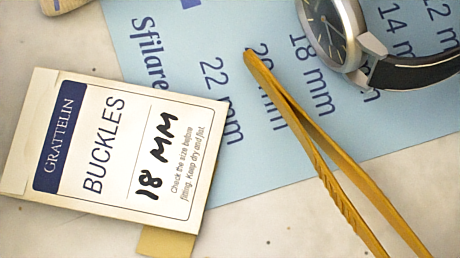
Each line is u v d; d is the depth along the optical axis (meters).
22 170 0.419
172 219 0.413
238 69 0.434
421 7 0.438
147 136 0.421
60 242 0.417
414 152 0.421
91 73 0.438
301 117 0.412
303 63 0.434
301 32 0.438
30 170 0.419
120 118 0.423
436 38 0.434
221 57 0.436
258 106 0.429
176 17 0.443
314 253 0.411
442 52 0.406
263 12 0.442
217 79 0.434
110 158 0.418
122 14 0.444
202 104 0.426
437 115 0.425
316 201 0.417
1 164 0.428
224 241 0.414
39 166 0.419
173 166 0.417
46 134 0.423
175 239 0.414
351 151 0.422
